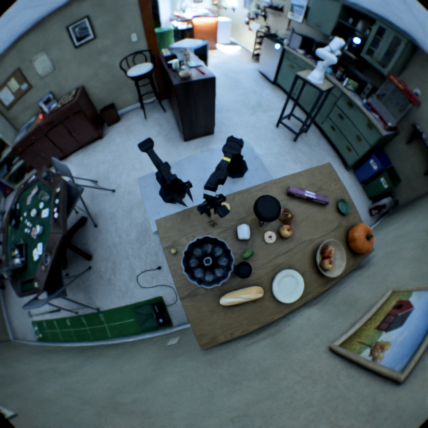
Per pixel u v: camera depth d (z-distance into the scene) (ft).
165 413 0.959
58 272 3.591
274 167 6.502
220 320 2.609
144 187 3.982
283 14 5.442
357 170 6.418
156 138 6.881
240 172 4.133
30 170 6.053
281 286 2.762
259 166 4.245
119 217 5.686
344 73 4.900
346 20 2.626
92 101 5.951
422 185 3.734
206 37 9.383
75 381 1.412
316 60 5.455
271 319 2.615
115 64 4.858
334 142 6.672
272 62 7.422
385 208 5.418
